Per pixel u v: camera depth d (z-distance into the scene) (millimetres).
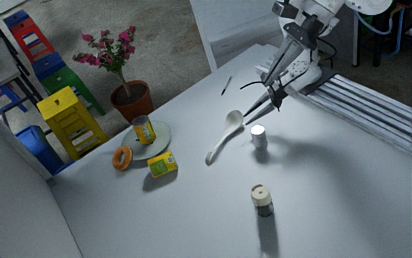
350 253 1046
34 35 4984
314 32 852
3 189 957
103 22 4681
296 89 1294
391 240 1040
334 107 1386
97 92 3602
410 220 1063
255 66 1696
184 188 1365
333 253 1058
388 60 2796
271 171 1311
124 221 1337
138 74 3629
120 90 3097
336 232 1098
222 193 1303
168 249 1210
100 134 2723
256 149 1400
